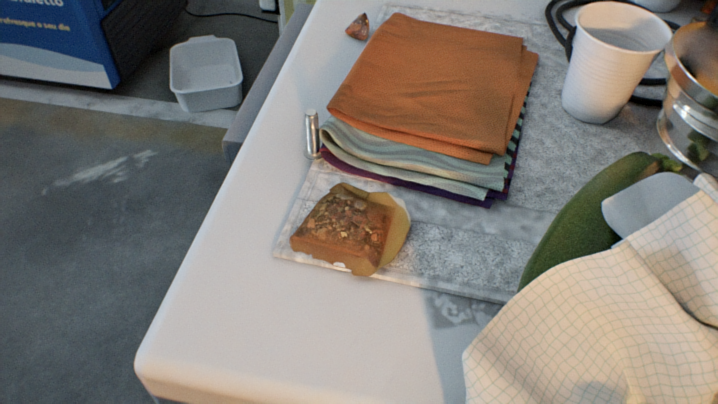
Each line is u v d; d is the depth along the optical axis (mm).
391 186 389
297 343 309
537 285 262
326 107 413
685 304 247
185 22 2190
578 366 255
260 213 375
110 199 1532
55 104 1817
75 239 1434
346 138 396
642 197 282
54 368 1191
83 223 1471
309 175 395
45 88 1876
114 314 1285
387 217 366
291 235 356
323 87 474
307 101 460
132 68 1828
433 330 316
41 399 1143
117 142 1695
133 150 1671
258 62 2006
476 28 537
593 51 392
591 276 252
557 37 522
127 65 1804
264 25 2184
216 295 330
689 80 347
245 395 296
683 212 232
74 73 1742
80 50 1668
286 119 444
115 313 1287
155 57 2017
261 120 444
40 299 1308
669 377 245
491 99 438
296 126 438
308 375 296
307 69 492
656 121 413
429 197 382
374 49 471
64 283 1340
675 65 357
